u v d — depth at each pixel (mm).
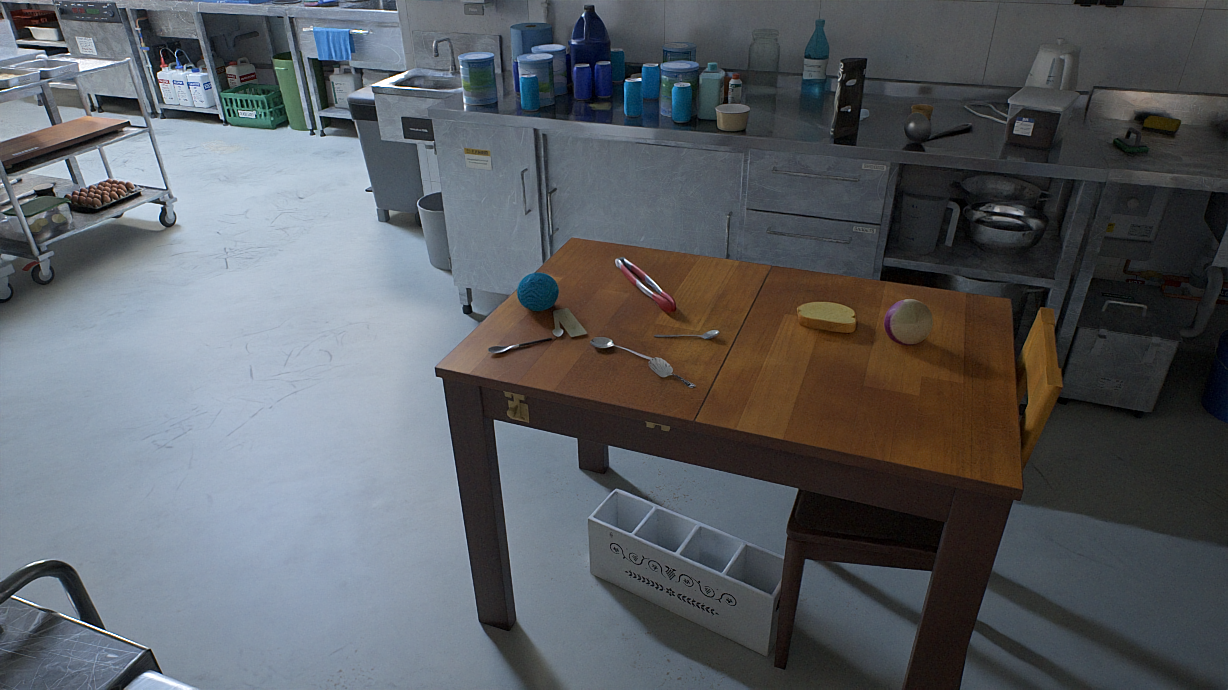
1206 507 2361
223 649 2000
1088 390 2739
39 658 952
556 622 2050
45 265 3749
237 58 6583
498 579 1937
